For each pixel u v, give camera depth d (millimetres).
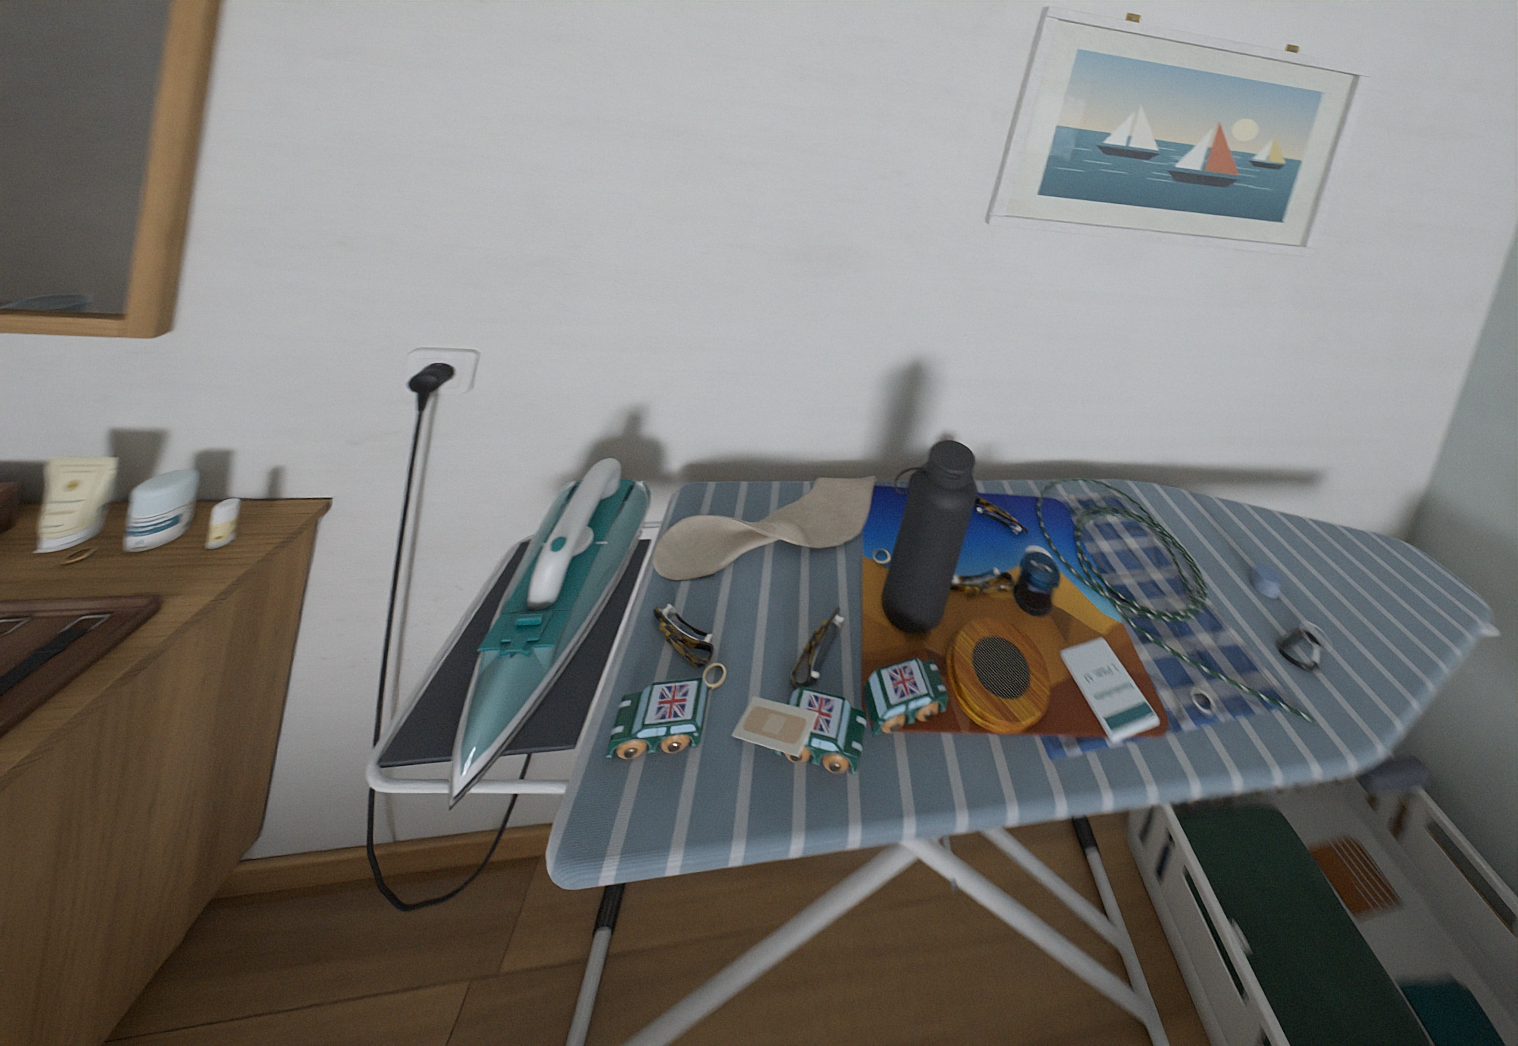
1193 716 522
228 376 656
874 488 764
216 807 638
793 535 649
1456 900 848
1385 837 946
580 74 688
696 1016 609
